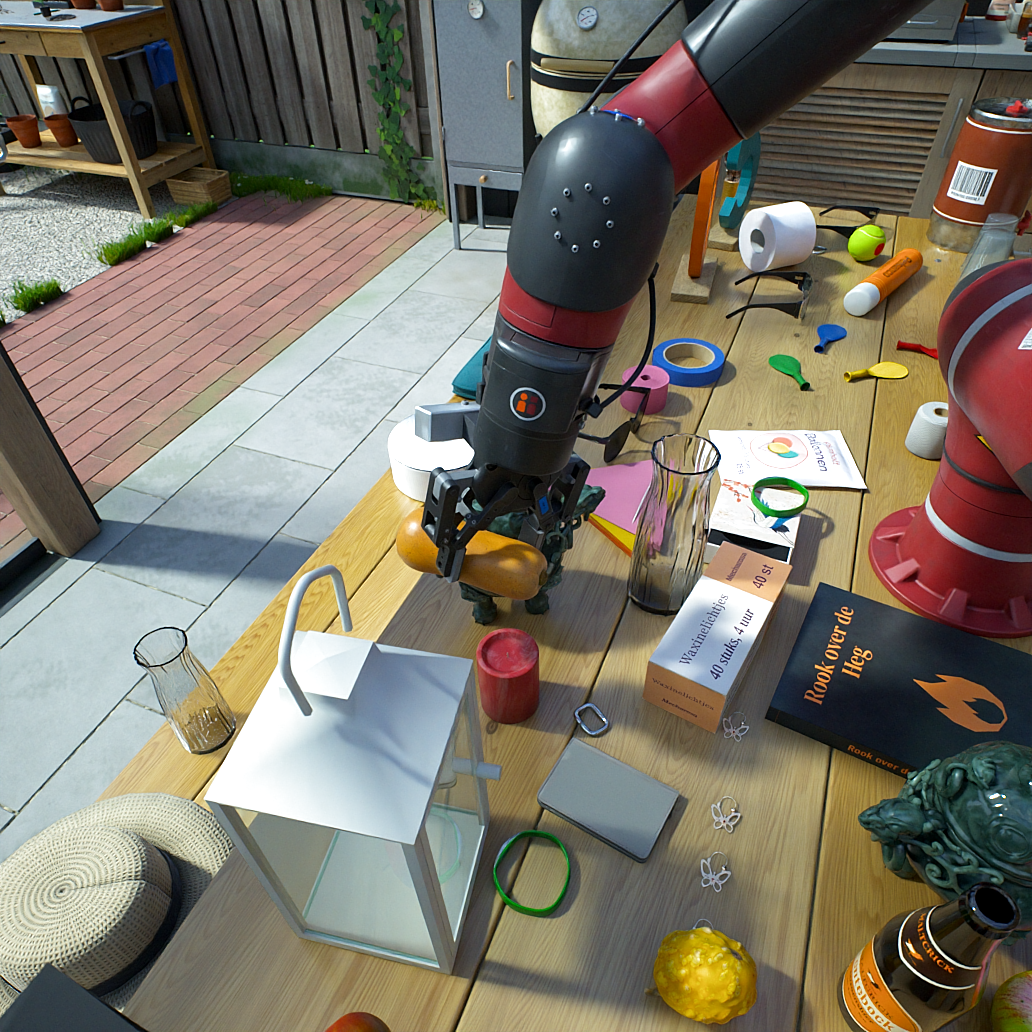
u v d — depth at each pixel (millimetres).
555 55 2441
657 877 628
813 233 1407
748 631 733
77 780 1551
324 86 3716
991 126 1360
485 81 2933
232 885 633
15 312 3151
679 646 722
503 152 3091
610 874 630
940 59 2250
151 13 3596
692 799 677
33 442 1847
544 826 662
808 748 711
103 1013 302
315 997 569
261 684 1146
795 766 698
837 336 1266
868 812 516
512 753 716
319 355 2808
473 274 3287
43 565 2015
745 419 1106
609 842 643
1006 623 801
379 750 418
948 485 782
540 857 643
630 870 632
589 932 598
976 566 787
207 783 1028
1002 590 795
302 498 2198
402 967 583
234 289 3252
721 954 520
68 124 4086
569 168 415
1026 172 1384
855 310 1314
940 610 814
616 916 606
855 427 1083
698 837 651
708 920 602
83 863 853
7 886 833
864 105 2405
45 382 2727
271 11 3572
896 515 929
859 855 636
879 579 864
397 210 3885
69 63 4211
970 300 620
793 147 2564
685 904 611
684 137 523
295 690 383
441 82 3001
